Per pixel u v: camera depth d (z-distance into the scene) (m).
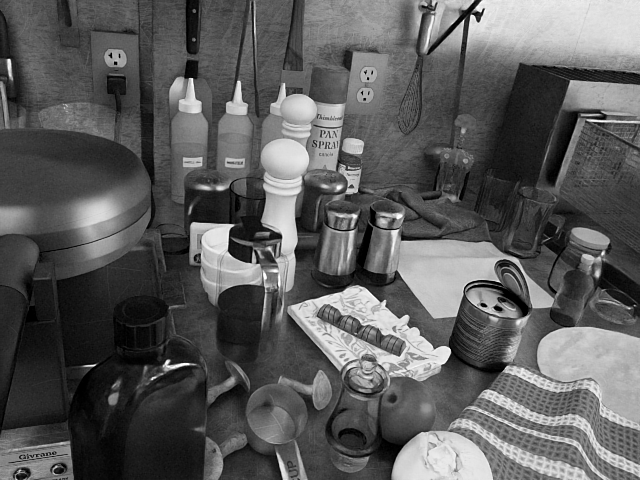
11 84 0.881
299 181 0.690
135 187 0.495
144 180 0.517
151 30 0.953
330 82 0.917
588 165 0.994
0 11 0.841
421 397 0.514
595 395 0.583
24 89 0.939
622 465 0.538
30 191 0.438
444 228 0.948
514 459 0.517
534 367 0.674
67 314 0.568
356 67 1.049
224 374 0.596
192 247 0.760
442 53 1.139
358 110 1.092
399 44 1.102
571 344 0.721
